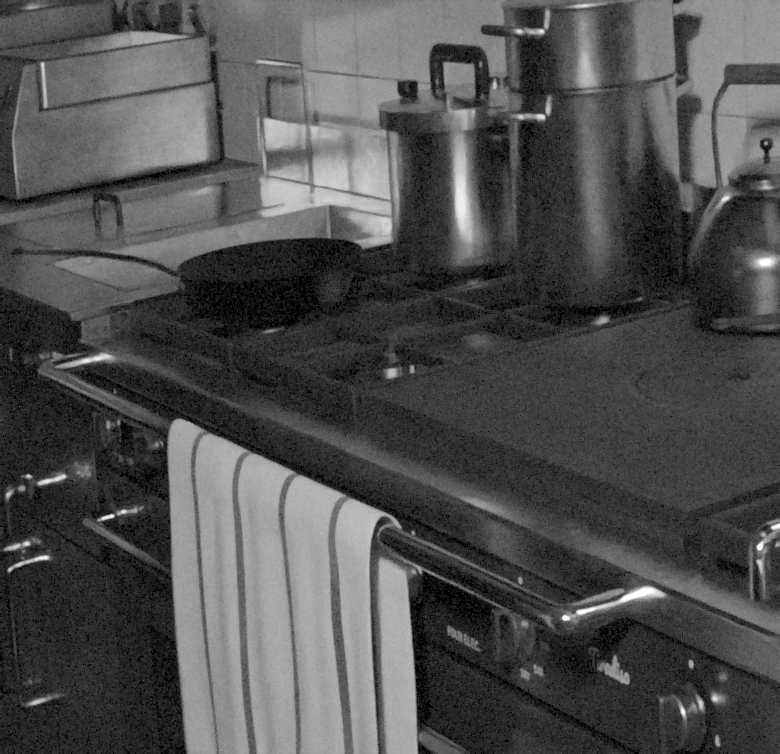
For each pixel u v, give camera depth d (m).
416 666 2.185
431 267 2.893
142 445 2.693
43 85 3.764
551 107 2.584
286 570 2.201
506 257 2.887
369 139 3.514
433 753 2.066
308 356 2.709
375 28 3.564
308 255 2.925
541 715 1.982
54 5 4.315
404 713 2.091
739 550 1.776
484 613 2.050
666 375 2.275
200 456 2.357
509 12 2.621
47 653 3.262
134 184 3.892
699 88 2.825
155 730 2.863
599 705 1.893
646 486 1.916
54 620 3.213
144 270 3.341
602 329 2.523
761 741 1.693
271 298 2.709
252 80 3.999
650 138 2.593
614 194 2.585
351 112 3.677
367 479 2.194
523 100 2.616
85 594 3.077
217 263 2.908
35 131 3.763
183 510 2.419
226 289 2.711
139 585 2.841
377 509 2.215
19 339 3.134
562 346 2.439
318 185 3.698
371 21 3.573
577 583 1.871
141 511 2.799
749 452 1.983
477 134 2.849
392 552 2.005
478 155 2.854
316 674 2.164
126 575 2.878
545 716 1.976
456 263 2.878
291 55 3.846
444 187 2.864
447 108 2.850
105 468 2.901
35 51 4.102
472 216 2.866
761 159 2.451
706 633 1.714
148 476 2.761
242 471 2.269
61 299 2.980
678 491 1.894
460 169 2.856
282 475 2.200
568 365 2.354
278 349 2.643
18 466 3.216
